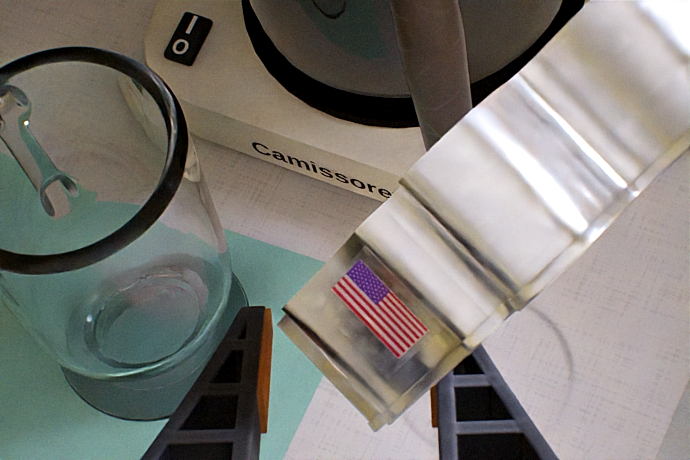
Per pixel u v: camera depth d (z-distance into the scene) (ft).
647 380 2.062
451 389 0.959
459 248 0.901
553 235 0.849
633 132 0.882
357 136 2.140
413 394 0.947
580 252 0.847
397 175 2.114
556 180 0.858
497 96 0.869
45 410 2.151
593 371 2.077
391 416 0.955
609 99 0.881
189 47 2.215
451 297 0.905
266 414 0.984
